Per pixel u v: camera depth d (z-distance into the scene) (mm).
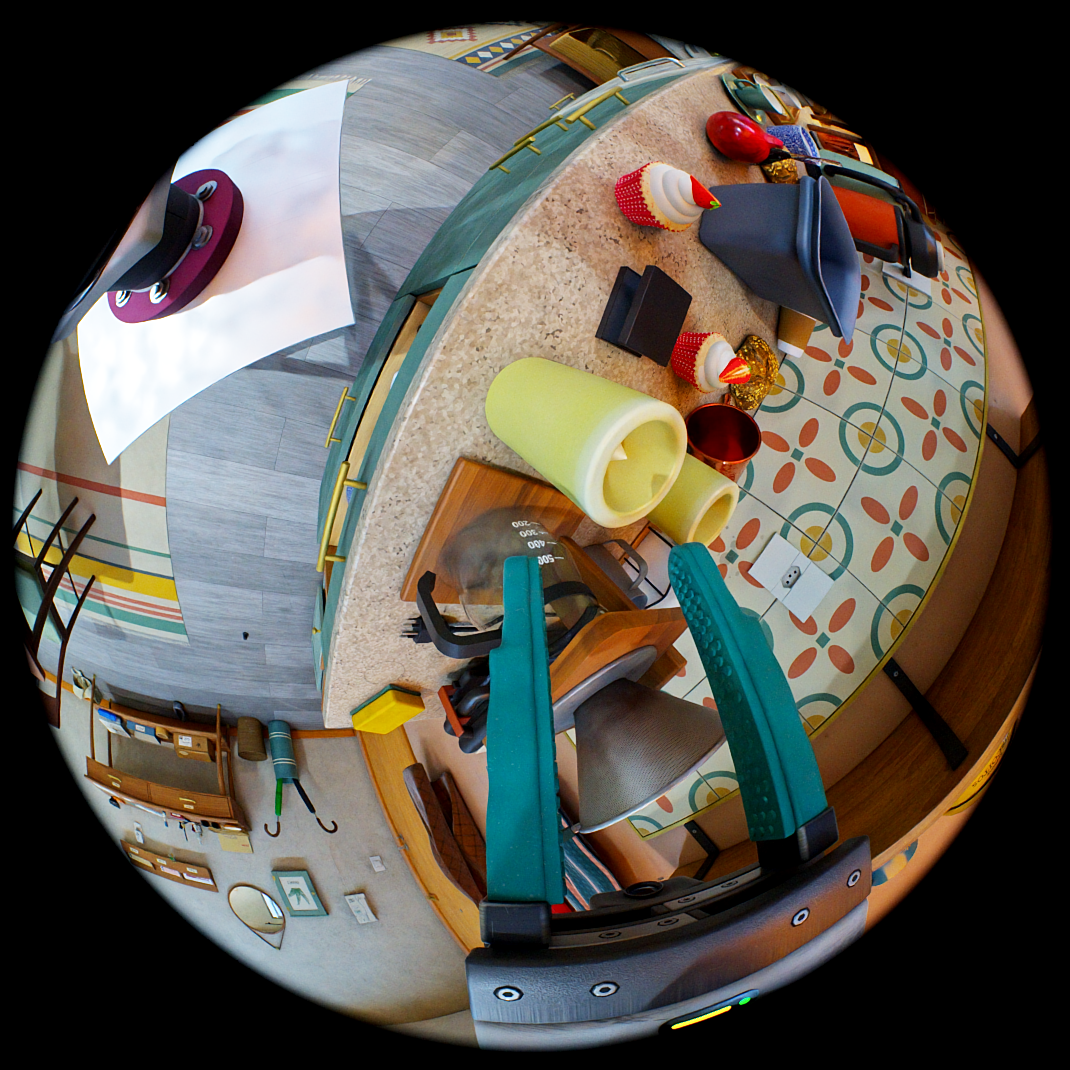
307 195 125
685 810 389
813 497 357
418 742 1138
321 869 882
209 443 650
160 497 589
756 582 412
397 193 500
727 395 343
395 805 1331
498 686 70
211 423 623
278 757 1291
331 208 151
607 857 463
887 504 262
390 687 374
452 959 611
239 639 1075
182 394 174
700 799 379
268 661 1238
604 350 248
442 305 267
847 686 269
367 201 478
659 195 126
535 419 177
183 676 928
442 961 571
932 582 190
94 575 399
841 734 255
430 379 198
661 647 216
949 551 168
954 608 151
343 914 649
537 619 85
